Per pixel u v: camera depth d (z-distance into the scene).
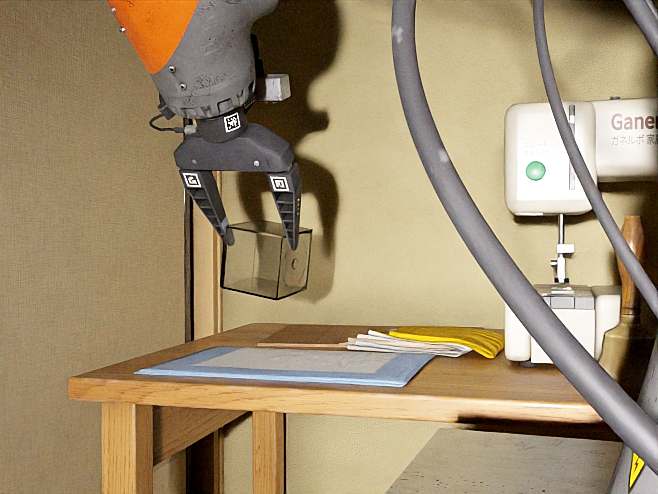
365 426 1.271
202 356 0.913
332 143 1.278
